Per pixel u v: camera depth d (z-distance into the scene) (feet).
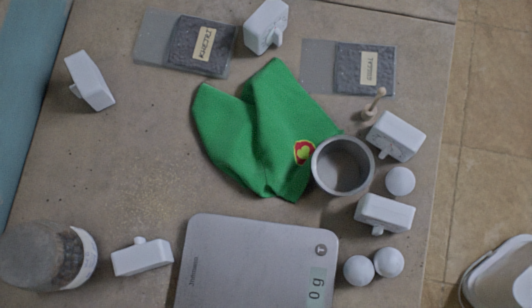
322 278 2.416
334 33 2.737
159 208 2.536
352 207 2.547
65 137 2.605
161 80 2.673
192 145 2.603
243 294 2.399
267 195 2.538
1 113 2.311
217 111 2.593
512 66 5.698
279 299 2.396
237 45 2.717
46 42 2.587
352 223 2.531
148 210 2.533
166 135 2.613
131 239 2.504
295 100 2.648
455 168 5.453
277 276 2.417
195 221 2.466
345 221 2.533
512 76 5.673
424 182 2.577
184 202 2.543
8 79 2.315
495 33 5.777
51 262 1.990
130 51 2.704
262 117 2.515
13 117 2.416
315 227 2.525
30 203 2.534
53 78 2.669
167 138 2.609
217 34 2.671
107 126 2.619
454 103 5.602
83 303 2.440
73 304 2.438
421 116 2.647
